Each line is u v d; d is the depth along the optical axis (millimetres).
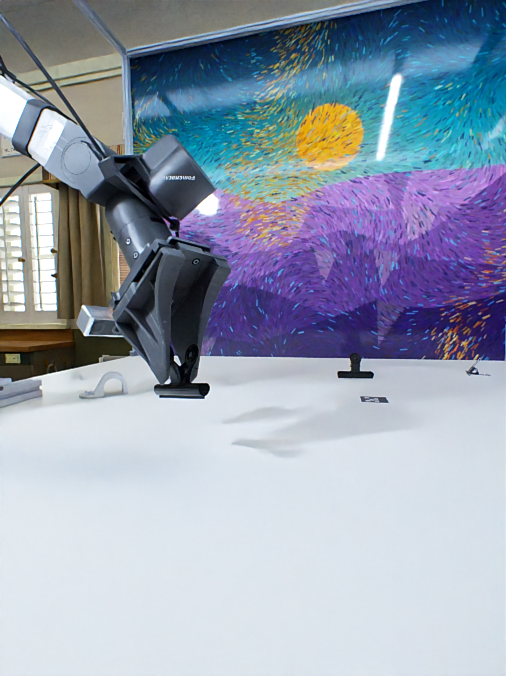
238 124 1172
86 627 179
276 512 278
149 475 345
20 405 616
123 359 1199
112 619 183
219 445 419
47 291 2256
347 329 1137
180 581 209
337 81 1093
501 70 993
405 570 215
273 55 1131
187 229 1237
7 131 422
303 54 1110
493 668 156
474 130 1018
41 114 409
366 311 1120
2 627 180
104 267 2128
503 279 1027
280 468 356
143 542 244
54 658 163
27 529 261
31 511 285
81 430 480
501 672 154
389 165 1076
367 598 194
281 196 1156
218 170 1197
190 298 392
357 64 1077
